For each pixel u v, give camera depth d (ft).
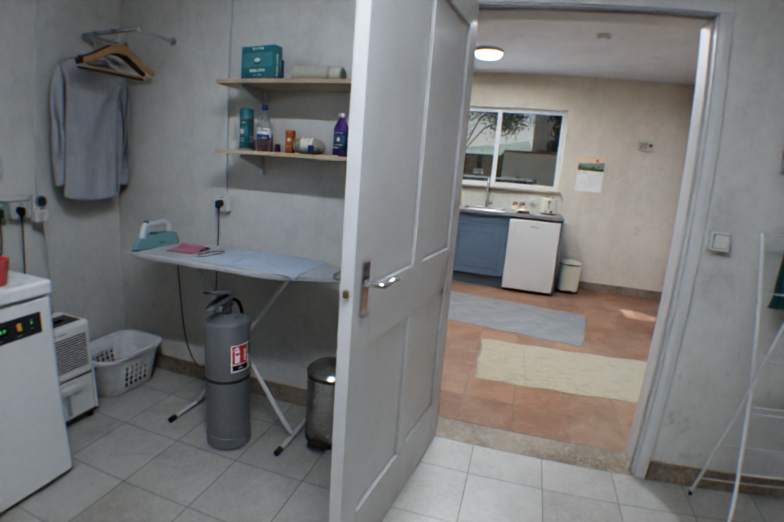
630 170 16.842
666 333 6.158
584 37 11.965
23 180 6.615
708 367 5.985
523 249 16.518
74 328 6.558
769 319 5.638
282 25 6.958
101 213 8.191
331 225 7.305
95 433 6.591
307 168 7.254
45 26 6.490
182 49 7.565
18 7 5.976
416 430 6.272
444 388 9.078
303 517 5.434
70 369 6.542
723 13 5.156
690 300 5.884
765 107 5.236
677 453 6.300
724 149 5.483
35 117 6.596
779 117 5.201
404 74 4.197
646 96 16.210
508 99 17.710
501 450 7.127
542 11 5.981
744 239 5.586
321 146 6.801
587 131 17.061
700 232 5.706
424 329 6.046
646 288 17.387
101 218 8.206
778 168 5.311
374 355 4.549
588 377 9.986
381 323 4.474
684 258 5.861
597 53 13.374
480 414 8.185
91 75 7.081
